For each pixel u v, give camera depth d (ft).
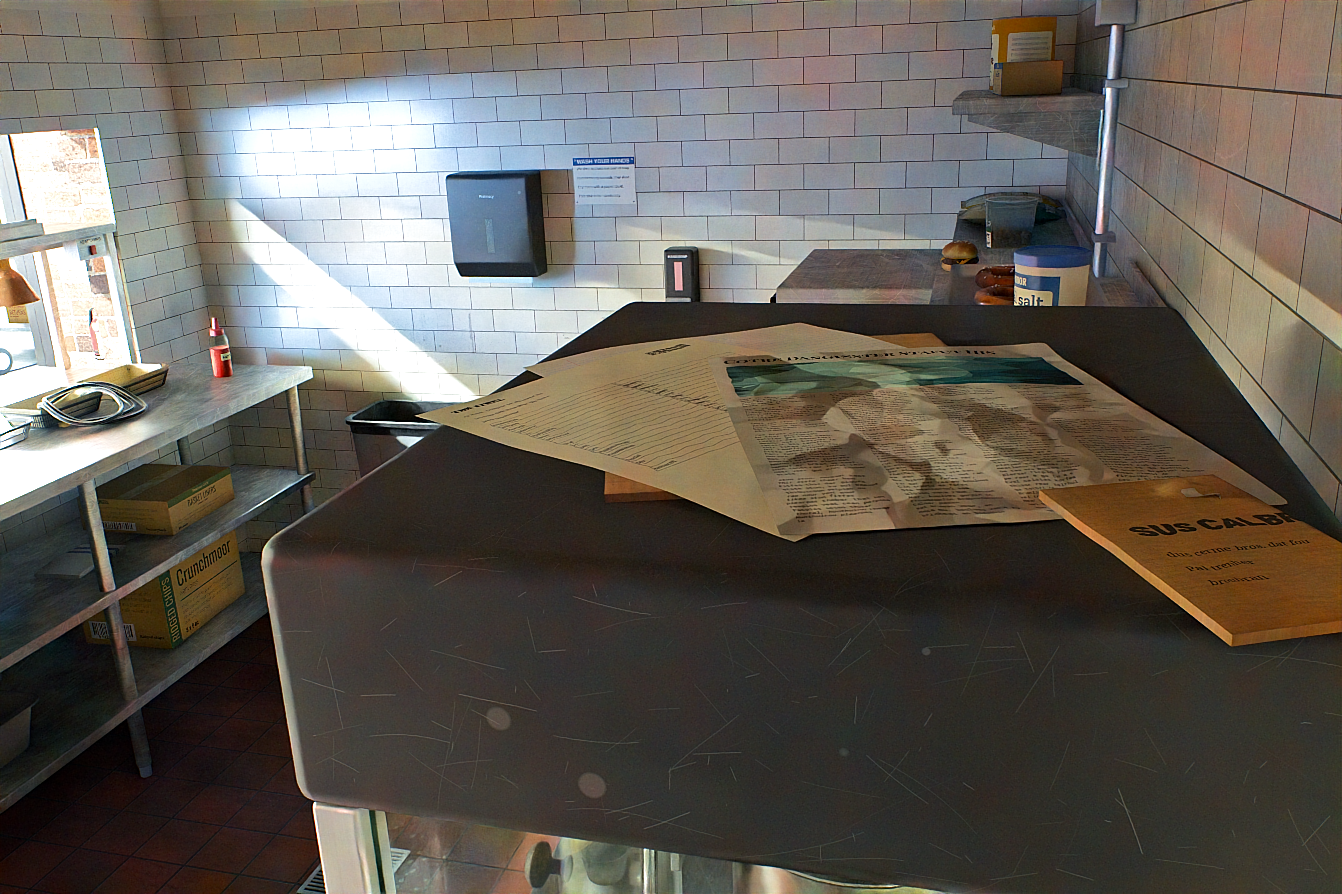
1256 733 1.241
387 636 1.515
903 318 2.725
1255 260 3.214
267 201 13.201
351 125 12.629
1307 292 2.689
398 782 1.589
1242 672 1.225
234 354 13.975
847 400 1.992
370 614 1.511
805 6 10.995
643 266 12.237
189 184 13.405
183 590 11.344
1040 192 10.951
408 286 13.057
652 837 1.502
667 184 11.892
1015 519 1.482
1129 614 1.249
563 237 12.376
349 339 13.479
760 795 1.437
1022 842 1.359
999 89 8.115
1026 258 4.201
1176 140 4.645
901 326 2.641
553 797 1.525
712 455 1.741
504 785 1.541
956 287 5.656
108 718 9.998
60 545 11.049
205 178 13.324
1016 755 1.326
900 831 1.399
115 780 10.520
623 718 1.456
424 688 1.526
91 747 11.077
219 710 11.648
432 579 1.469
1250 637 1.151
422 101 12.323
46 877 9.237
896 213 11.368
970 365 2.197
